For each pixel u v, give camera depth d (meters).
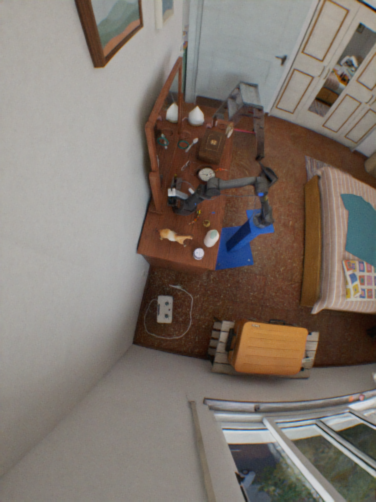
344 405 0.791
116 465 0.356
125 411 0.670
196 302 1.898
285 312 1.872
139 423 0.609
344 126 2.078
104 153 0.545
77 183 0.451
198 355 1.755
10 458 0.199
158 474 0.353
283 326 1.212
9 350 0.281
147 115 0.820
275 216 2.114
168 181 1.302
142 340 1.806
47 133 0.297
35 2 0.112
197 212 1.241
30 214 0.314
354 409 0.771
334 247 1.495
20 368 0.310
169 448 0.488
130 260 1.141
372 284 1.373
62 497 0.178
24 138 0.247
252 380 1.275
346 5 0.589
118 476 0.313
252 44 1.436
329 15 0.792
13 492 0.127
